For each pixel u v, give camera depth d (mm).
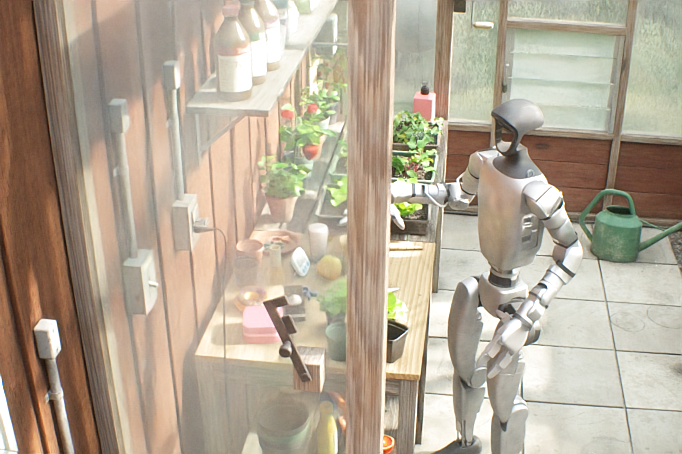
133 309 1937
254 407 3301
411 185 2823
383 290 1550
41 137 1474
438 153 3485
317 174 3319
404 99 8867
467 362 2955
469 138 4617
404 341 2334
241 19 2286
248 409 3205
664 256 4404
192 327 2445
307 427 2604
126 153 1870
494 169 2584
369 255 1523
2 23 1310
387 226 1509
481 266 4327
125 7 1796
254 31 2290
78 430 1703
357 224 1499
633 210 4280
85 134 1557
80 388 1704
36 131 1454
